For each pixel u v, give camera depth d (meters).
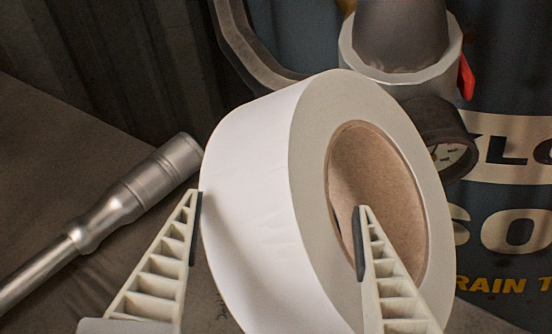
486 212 0.744
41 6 0.951
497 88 0.608
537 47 0.569
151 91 1.264
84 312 0.526
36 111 0.618
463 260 0.820
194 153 0.554
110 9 1.102
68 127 0.607
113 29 1.125
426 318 0.253
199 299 0.524
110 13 1.106
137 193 0.539
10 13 0.933
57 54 1.007
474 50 0.582
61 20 1.032
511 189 0.710
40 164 0.591
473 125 0.647
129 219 0.541
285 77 0.445
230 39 0.466
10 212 0.572
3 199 0.578
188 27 1.227
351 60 0.422
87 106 1.098
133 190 0.539
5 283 0.515
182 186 0.571
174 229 0.282
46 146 0.600
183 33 1.236
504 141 0.655
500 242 0.781
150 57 1.220
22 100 0.625
